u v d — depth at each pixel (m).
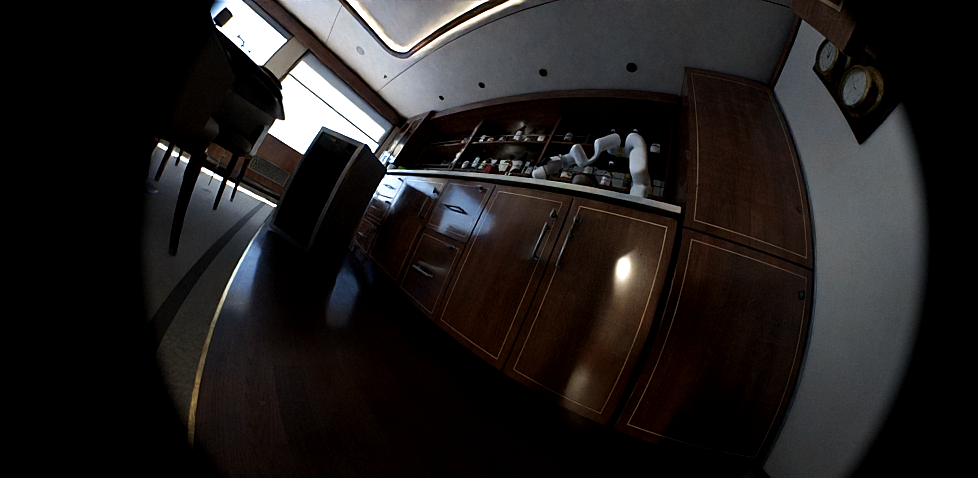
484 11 0.888
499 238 0.868
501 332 0.723
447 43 1.281
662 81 1.040
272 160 1.214
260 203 0.945
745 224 0.508
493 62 1.409
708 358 0.442
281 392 0.183
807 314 0.316
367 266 1.374
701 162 0.639
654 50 0.856
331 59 1.352
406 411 0.382
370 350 0.540
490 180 1.019
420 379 0.550
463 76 1.650
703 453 0.324
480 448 0.368
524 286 0.753
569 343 0.625
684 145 0.800
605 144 1.075
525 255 0.795
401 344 0.697
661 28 0.697
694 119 0.704
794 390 0.262
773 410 0.273
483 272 0.841
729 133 0.616
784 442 0.185
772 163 0.500
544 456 0.403
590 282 0.670
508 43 1.185
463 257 0.909
